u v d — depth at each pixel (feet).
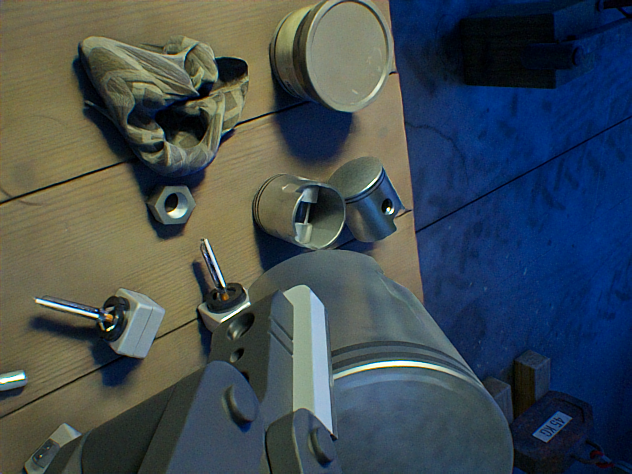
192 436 0.205
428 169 6.097
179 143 1.560
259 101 1.697
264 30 1.656
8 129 1.329
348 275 0.490
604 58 7.638
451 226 6.530
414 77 5.686
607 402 10.143
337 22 1.557
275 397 0.309
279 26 1.660
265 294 0.505
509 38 5.527
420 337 0.409
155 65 1.362
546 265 7.923
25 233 1.400
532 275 7.768
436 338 0.424
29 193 1.403
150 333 1.503
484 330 7.381
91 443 0.244
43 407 1.520
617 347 9.882
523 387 7.992
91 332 1.552
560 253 8.073
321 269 0.504
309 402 0.316
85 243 1.490
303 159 1.837
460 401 0.381
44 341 1.484
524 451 7.194
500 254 7.219
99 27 1.395
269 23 1.661
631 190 8.915
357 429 0.369
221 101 1.506
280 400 0.312
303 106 1.792
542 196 7.489
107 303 1.522
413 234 2.221
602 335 9.435
